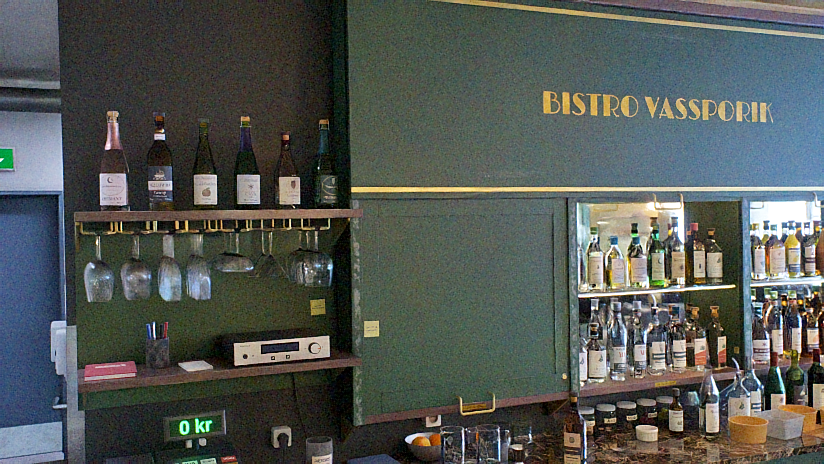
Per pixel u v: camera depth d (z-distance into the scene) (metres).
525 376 3.095
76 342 2.619
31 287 6.316
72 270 2.614
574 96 3.147
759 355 3.675
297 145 2.914
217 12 2.797
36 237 6.327
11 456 6.269
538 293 3.117
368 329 2.827
